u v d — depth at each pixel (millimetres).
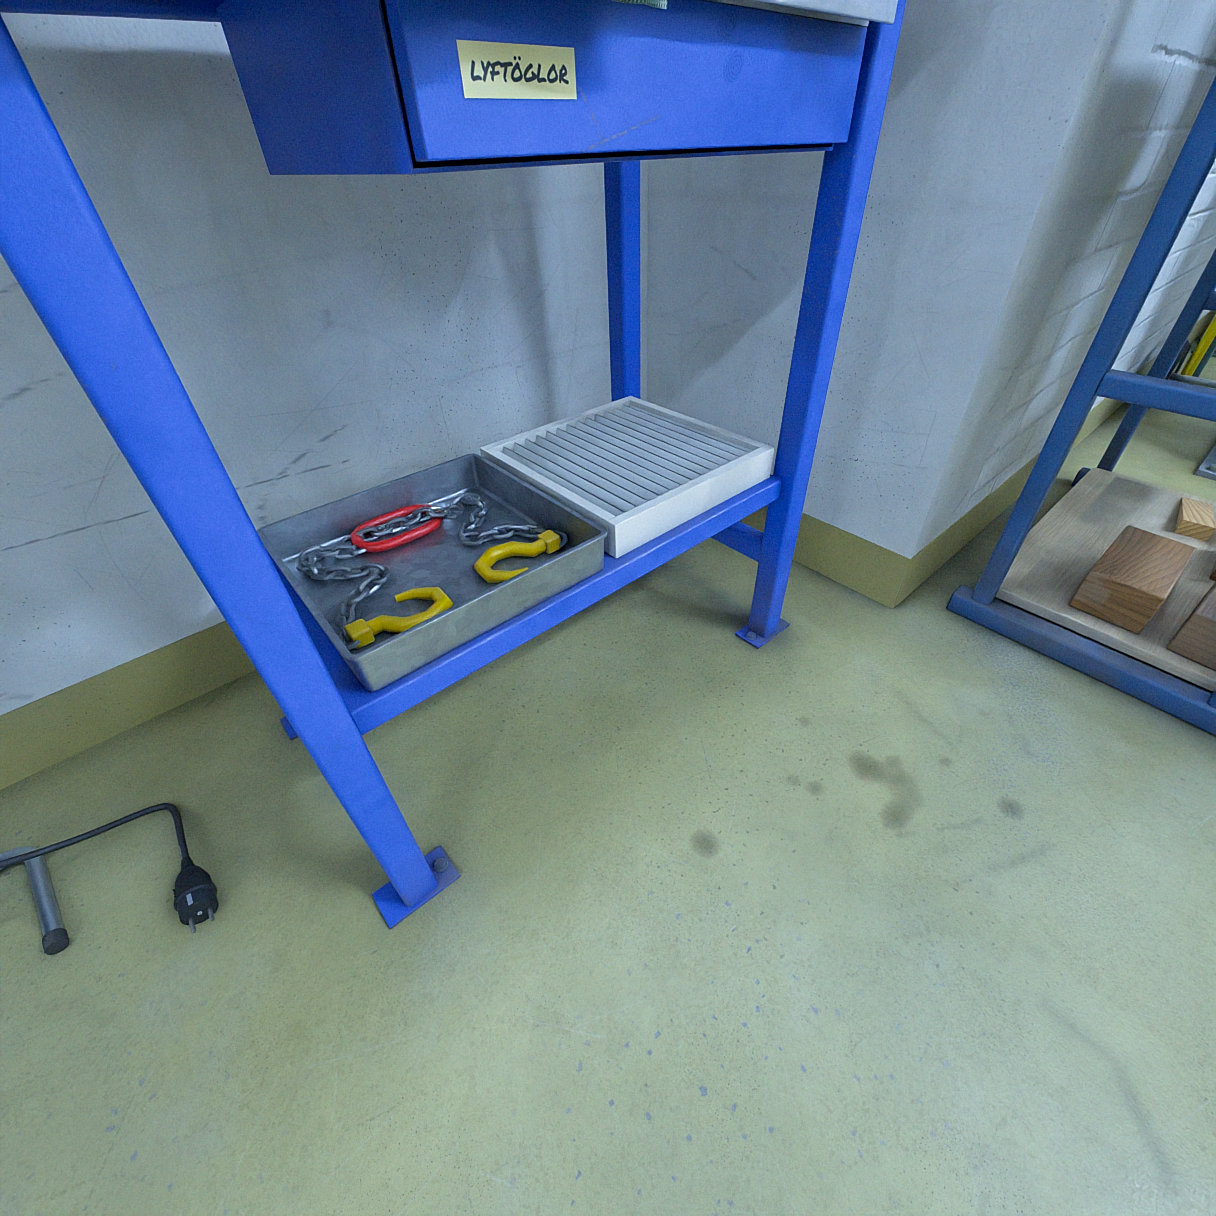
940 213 708
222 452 772
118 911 646
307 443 840
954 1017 545
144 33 554
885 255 777
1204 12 700
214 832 720
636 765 781
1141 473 1390
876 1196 453
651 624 1007
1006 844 677
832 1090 506
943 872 654
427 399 931
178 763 805
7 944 620
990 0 589
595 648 964
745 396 1059
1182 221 608
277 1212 455
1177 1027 531
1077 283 864
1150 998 550
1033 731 803
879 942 599
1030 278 720
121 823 717
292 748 820
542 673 922
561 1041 541
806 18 438
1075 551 1039
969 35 614
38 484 661
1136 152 769
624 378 941
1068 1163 462
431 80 299
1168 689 805
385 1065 530
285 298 738
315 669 415
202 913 626
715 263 982
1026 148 621
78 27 525
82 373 260
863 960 587
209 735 843
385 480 948
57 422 647
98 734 831
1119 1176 455
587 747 807
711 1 381
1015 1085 503
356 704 488
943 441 828
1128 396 701
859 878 652
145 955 609
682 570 1130
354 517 691
